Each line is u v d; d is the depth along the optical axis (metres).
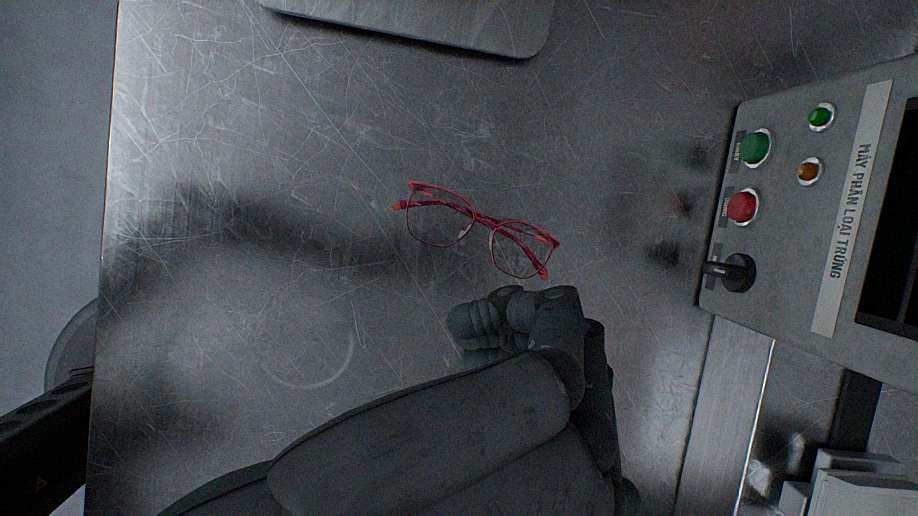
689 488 0.435
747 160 0.371
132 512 0.396
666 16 0.397
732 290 0.371
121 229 0.368
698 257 0.427
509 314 0.155
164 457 0.394
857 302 0.277
